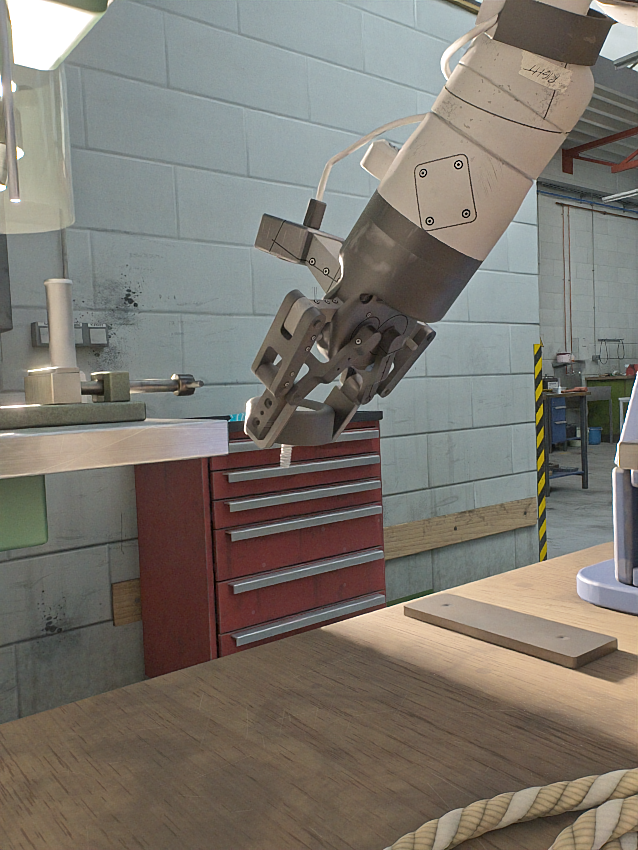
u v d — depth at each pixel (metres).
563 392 6.542
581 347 11.225
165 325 2.462
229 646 2.035
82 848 0.234
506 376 3.589
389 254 0.399
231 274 2.618
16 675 2.187
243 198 2.645
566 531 4.937
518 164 0.376
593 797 0.237
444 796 0.253
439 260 0.396
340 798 0.255
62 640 2.265
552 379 10.244
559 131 0.374
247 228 2.657
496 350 3.538
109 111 2.334
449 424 3.339
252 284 2.677
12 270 2.159
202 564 2.024
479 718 0.310
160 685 0.359
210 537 2.013
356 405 0.499
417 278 0.400
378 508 2.328
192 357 2.526
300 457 2.177
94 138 2.305
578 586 0.471
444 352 3.311
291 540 2.161
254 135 2.669
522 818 0.233
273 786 0.264
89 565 2.314
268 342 0.417
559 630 0.396
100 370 2.326
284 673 0.367
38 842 0.238
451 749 0.285
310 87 2.824
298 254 0.458
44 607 2.230
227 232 2.605
